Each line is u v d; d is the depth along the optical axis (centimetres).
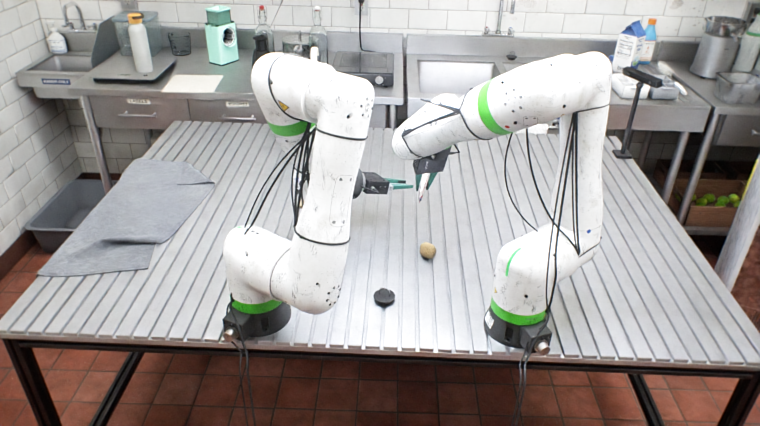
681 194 301.0
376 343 141.7
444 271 166.7
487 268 168.4
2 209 285.6
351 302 156.2
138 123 269.4
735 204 308.6
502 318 140.4
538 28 309.0
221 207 193.5
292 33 309.0
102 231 179.3
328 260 123.4
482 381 237.9
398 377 238.8
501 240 181.0
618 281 164.9
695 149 343.0
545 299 136.7
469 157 232.2
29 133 305.2
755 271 233.6
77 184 336.9
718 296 160.9
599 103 128.4
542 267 131.8
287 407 224.7
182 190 201.7
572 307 154.7
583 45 309.1
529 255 131.7
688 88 276.3
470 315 151.1
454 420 221.2
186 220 186.3
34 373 153.5
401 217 193.0
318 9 261.5
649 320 151.0
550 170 221.6
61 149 335.6
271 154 227.7
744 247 231.4
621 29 308.5
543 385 237.0
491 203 202.0
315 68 119.3
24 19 298.2
